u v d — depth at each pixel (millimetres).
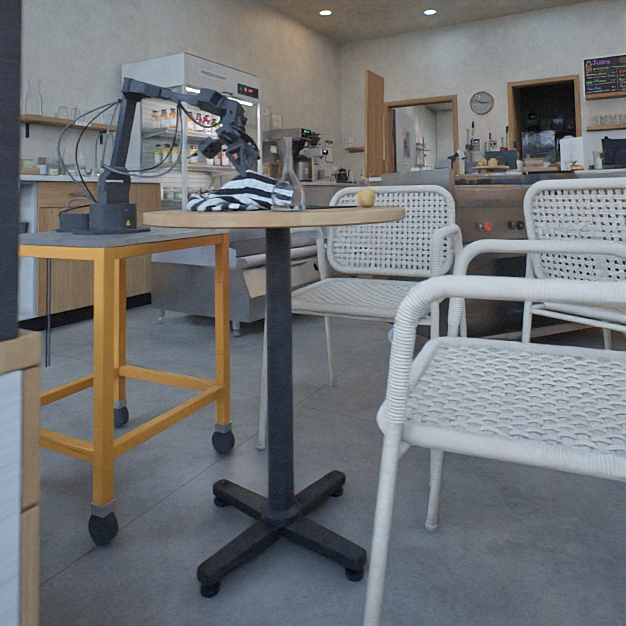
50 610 964
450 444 682
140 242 1265
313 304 1535
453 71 6927
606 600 965
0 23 466
